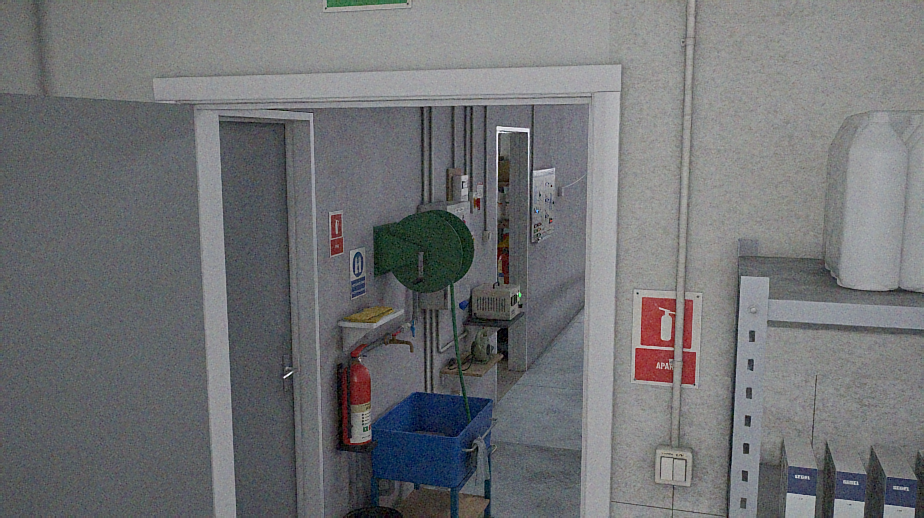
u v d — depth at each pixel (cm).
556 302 814.9
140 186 171.4
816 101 146.2
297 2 174.0
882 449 126.5
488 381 588.0
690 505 163.5
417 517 401.0
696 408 160.4
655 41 153.1
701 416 160.4
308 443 343.3
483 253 561.4
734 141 151.4
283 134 324.4
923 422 148.3
